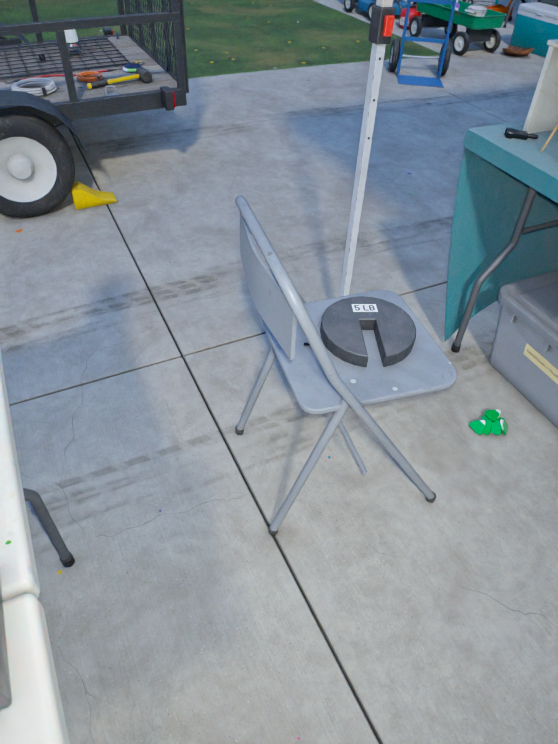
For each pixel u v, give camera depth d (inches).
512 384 72.16
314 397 45.02
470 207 66.76
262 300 40.69
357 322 50.00
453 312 74.67
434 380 46.98
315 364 47.85
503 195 67.93
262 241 37.43
